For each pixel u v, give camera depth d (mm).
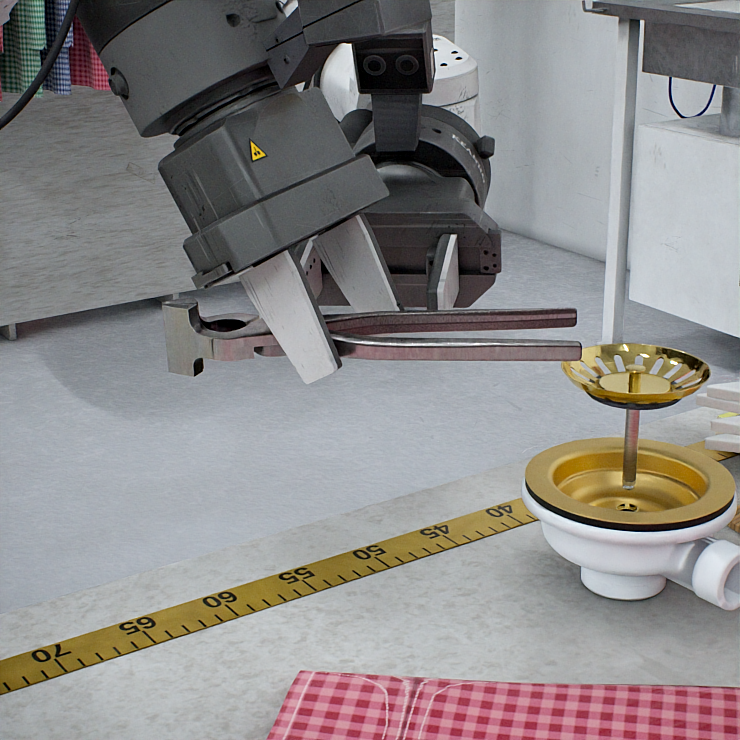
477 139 886
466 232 768
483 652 759
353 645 767
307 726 679
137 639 771
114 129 3951
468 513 916
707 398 975
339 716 687
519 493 943
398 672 741
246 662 751
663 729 679
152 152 4034
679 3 3531
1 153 3792
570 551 788
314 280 774
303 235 661
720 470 815
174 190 675
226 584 830
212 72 650
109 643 768
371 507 925
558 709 695
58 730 695
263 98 668
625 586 804
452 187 807
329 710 691
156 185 4070
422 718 687
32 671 742
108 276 4065
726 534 886
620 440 857
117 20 656
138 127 682
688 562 765
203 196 666
